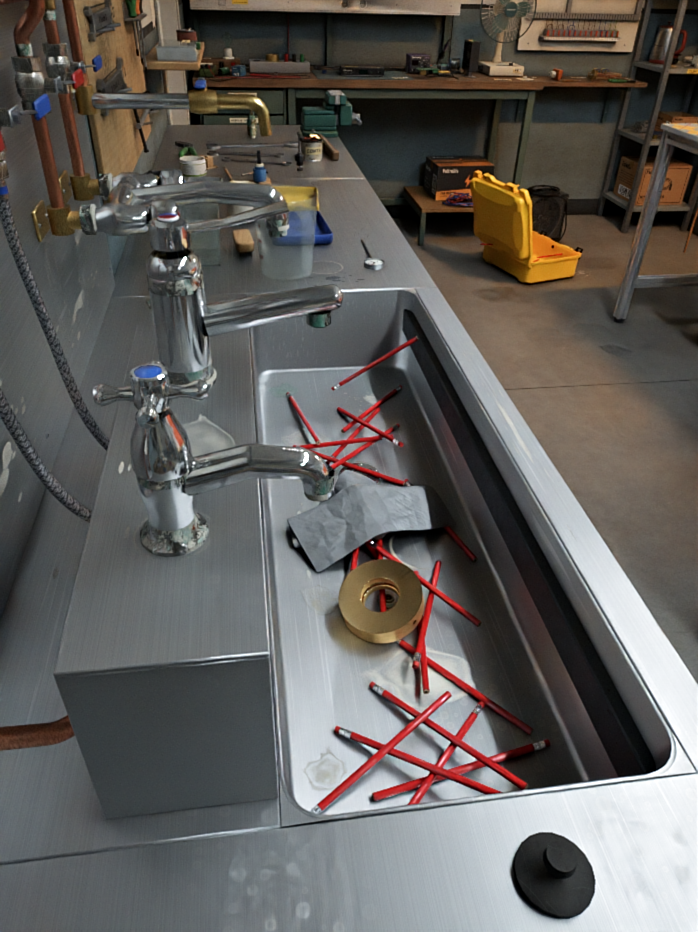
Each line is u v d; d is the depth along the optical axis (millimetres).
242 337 726
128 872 446
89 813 476
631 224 4724
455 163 4224
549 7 4070
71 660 386
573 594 687
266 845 462
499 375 2906
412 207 4341
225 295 1227
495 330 3270
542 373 2930
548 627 717
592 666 632
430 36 4105
